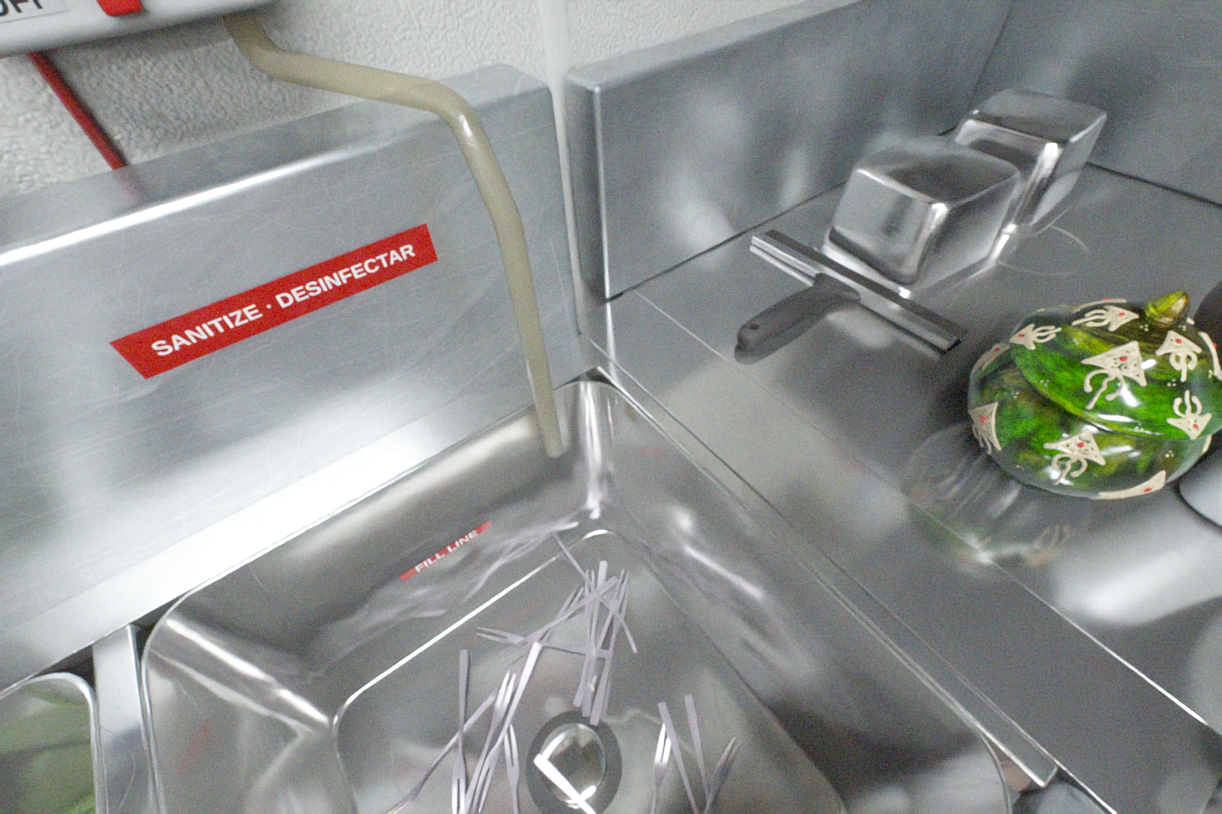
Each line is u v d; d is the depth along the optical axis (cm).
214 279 33.2
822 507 42.0
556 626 65.4
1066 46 71.1
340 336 40.4
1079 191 69.9
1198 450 34.5
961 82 77.4
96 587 40.3
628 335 56.1
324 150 33.1
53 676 36.3
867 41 60.0
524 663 63.1
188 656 40.6
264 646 47.8
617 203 52.3
